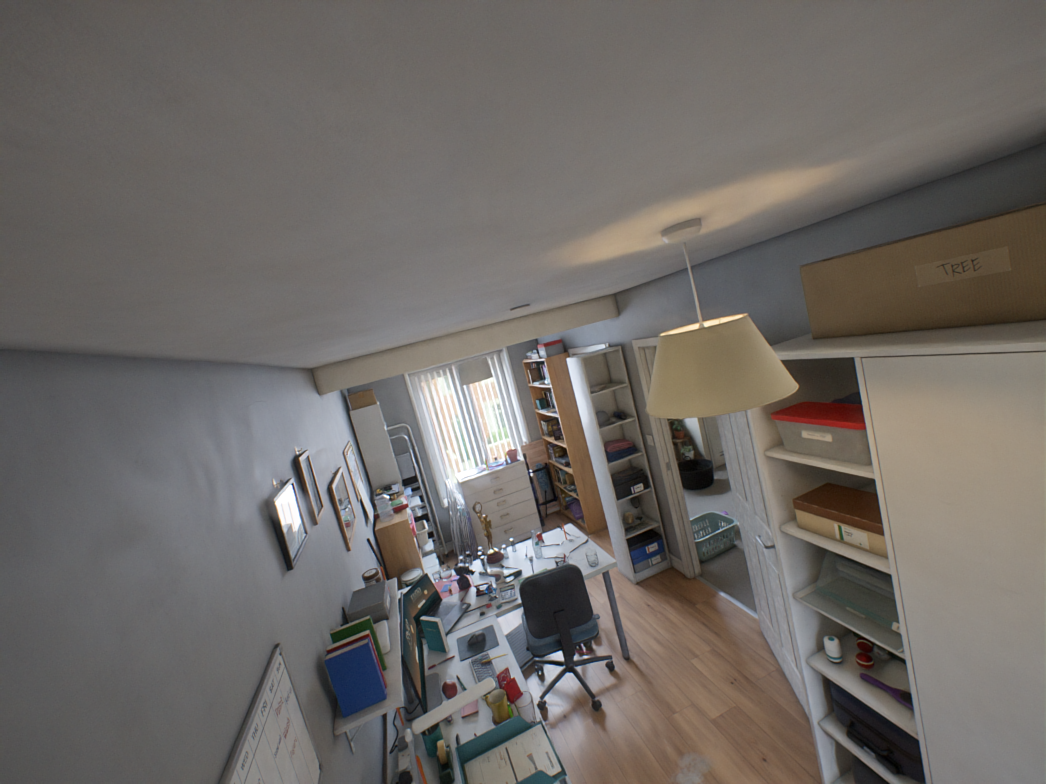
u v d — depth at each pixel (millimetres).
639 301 3273
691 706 2519
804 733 2210
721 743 2269
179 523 870
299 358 1926
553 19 235
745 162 622
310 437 2314
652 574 3836
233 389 1387
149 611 710
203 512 977
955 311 1222
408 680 2099
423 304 1232
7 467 534
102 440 718
